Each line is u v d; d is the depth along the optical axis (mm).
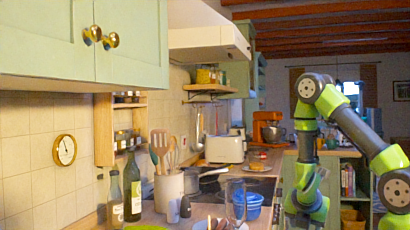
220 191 1653
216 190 1706
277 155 2749
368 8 3861
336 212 2957
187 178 1607
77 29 640
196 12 1569
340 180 3096
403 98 7712
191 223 1231
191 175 1621
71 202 1109
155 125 1793
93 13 697
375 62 7778
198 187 1663
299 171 749
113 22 785
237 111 4979
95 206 1242
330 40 5882
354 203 3436
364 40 6351
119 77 789
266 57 8164
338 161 2952
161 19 1053
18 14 510
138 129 1469
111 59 756
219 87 2285
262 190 1687
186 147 2302
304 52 7267
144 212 1370
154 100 1788
